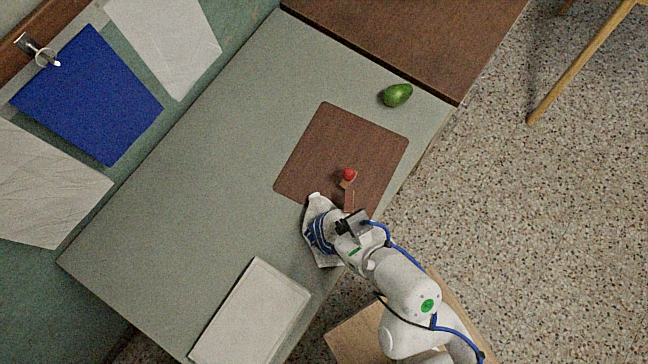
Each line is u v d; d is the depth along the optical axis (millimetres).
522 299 1708
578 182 1852
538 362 1636
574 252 1760
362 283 1744
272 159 1086
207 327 944
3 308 970
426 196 1851
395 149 1082
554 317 1685
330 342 1097
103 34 786
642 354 1637
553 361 1636
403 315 656
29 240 841
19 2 633
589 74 2013
